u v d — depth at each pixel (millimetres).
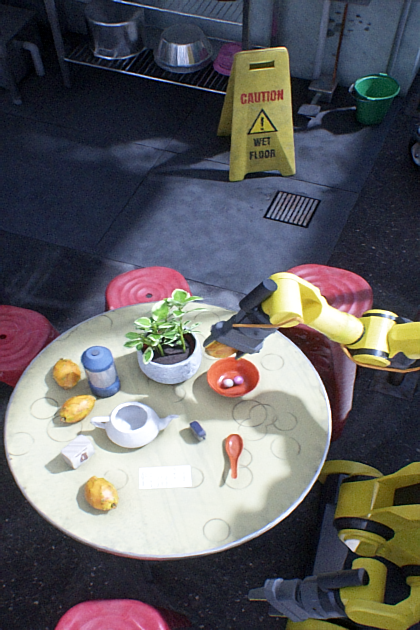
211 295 3061
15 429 1904
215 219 3318
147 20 3949
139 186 3458
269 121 3267
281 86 3163
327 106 3766
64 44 4080
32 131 3707
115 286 2543
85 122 3741
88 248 3232
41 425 1909
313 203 3360
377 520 1836
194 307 2126
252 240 3236
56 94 3877
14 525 2495
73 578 2386
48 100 3850
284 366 1997
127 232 3284
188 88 3884
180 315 1750
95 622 1893
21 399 1957
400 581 2194
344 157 3538
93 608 1911
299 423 1893
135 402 1853
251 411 1917
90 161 3568
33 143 3654
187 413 1918
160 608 2025
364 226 3271
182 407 1929
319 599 1507
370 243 3210
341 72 3795
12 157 3596
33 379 1993
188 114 3760
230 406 1927
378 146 3576
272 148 3361
